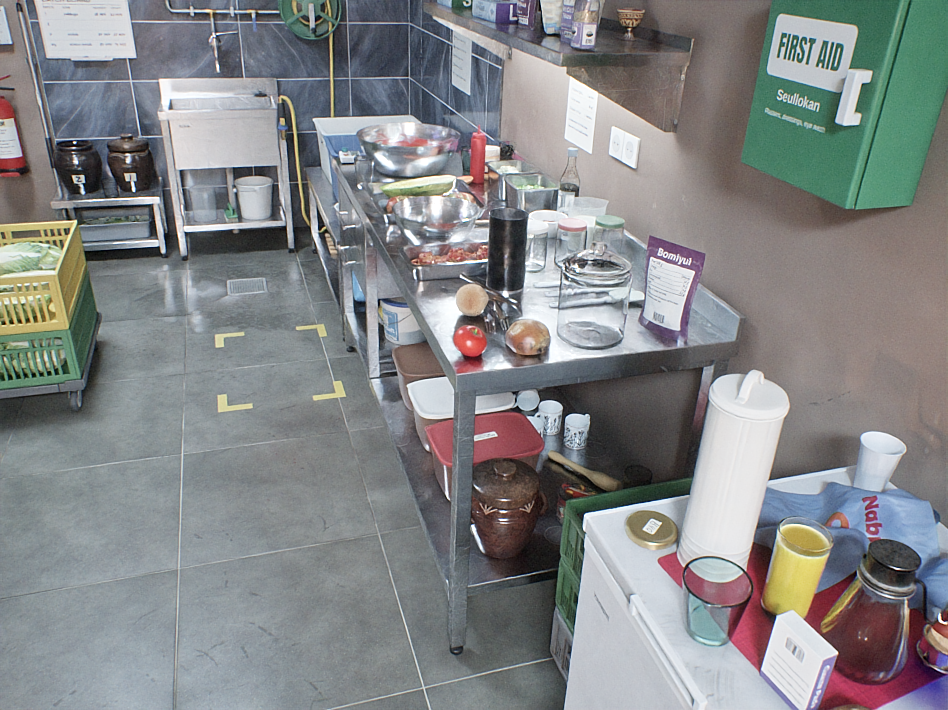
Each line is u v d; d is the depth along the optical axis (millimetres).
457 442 1772
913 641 1082
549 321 1914
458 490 1836
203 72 4468
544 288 2092
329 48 4604
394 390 2903
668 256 1806
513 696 1993
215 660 2060
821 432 1663
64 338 2917
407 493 2694
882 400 1493
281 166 4393
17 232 4579
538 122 2959
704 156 1959
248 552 2416
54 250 3226
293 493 2673
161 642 2105
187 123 4136
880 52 1238
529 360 1736
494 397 2579
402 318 3154
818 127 1383
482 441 2354
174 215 4782
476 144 2871
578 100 2604
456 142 2975
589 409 2797
